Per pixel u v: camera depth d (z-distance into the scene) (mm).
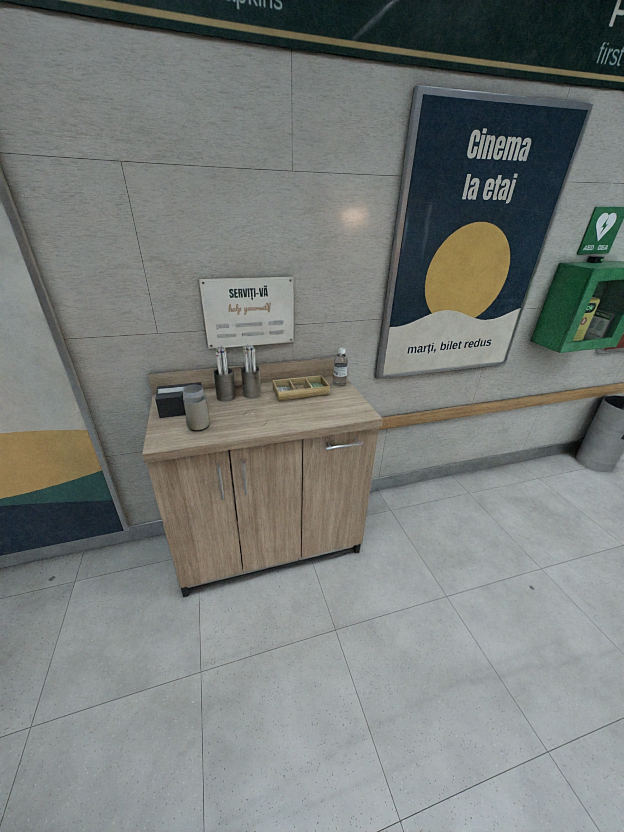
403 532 2151
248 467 1457
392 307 1759
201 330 1581
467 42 1336
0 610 1708
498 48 1374
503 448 2640
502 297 1919
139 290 1434
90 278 1367
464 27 1312
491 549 2064
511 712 1415
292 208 1444
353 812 1179
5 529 1765
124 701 1414
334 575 1894
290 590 1816
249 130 1283
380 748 1312
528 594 1836
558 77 1485
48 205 1230
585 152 1685
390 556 2004
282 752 1296
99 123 1166
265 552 1753
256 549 1723
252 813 1172
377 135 1404
